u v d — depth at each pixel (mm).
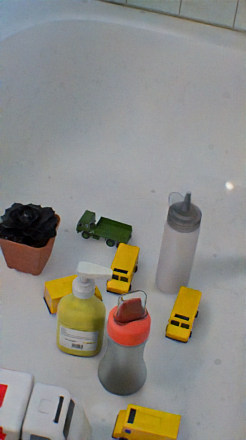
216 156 1363
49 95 1366
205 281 1210
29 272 1177
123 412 974
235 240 1286
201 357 1086
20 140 1348
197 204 1348
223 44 1289
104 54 1345
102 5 1358
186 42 1301
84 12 1328
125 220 1305
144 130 1386
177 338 1101
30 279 1176
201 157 1371
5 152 1319
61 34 1318
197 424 992
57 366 1050
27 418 845
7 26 1259
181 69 1324
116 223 1256
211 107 1341
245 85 1300
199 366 1073
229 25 1329
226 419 994
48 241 1132
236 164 1351
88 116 1397
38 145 1377
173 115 1366
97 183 1370
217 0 1305
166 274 1153
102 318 1020
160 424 941
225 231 1303
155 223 1306
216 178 1364
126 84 1365
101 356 1072
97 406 1003
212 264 1241
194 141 1369
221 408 1012
